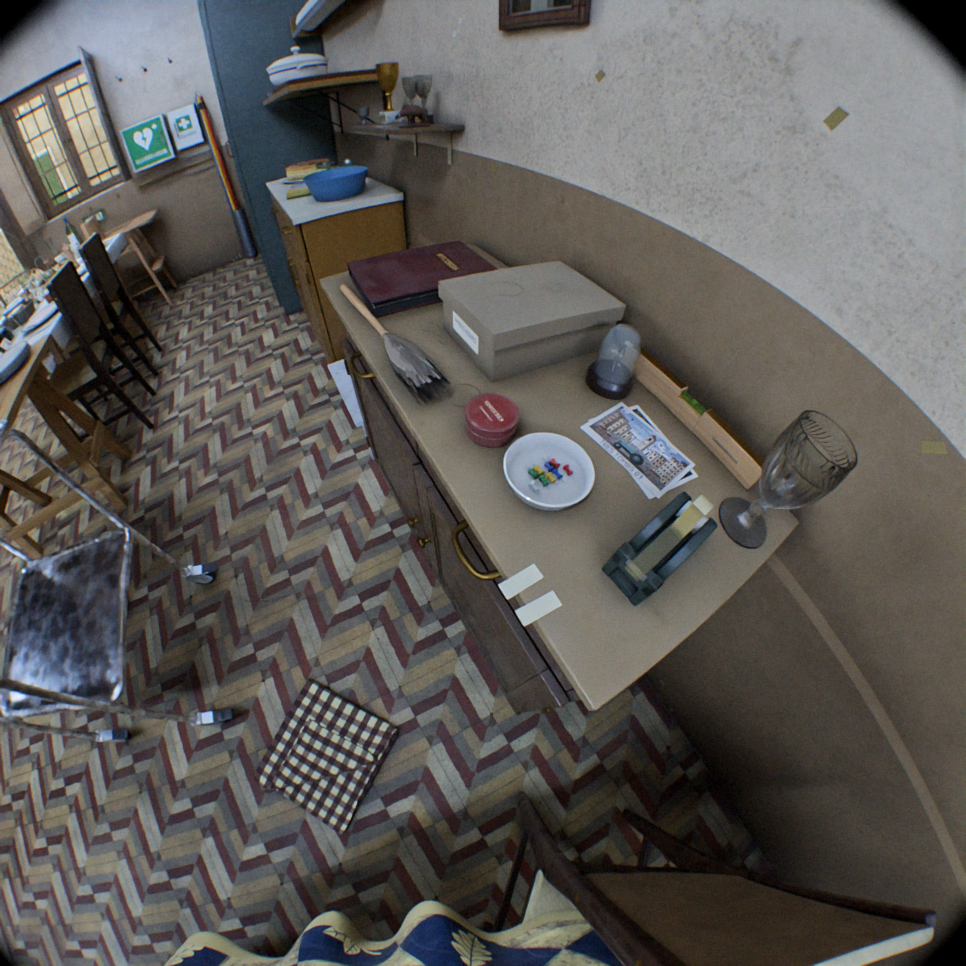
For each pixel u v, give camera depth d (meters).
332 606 1.169
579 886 0.331
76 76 0.926
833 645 0.435
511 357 0.549
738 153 0.295
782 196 0.283
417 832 0.808
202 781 0.823
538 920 0.333
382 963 0.254
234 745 0.900
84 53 0.747
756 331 0.407
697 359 0.518
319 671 1.052
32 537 1.230
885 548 0.329
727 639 0.675
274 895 0.661
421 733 0.966
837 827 0.438
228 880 0.663
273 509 1.365
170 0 0.862
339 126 1.298
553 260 0.698
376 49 0.759
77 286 1.073
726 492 0.469
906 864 0.259
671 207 0.421
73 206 1.635
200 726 0.917
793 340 0.365
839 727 0.437
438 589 1.213
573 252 0.639
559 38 0.365
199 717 0.843
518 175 0.645
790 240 0.305
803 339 0.352
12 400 0.691
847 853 0.404
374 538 1.309
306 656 1.074
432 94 0.701
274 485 1.426
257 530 1.313
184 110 1.546
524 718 0.994
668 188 0.407
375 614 1.160
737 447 0.461
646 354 0.561
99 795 0.719
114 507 1.304
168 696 0.954
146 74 1.216
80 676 0.577
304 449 1.529
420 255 0.776
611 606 0.384
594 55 0.348
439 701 1.019
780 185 0.277
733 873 0.369
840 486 0.373
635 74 0.326
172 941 0.499
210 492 1.402
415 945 0.265
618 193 0.483
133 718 0.892
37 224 1.414
